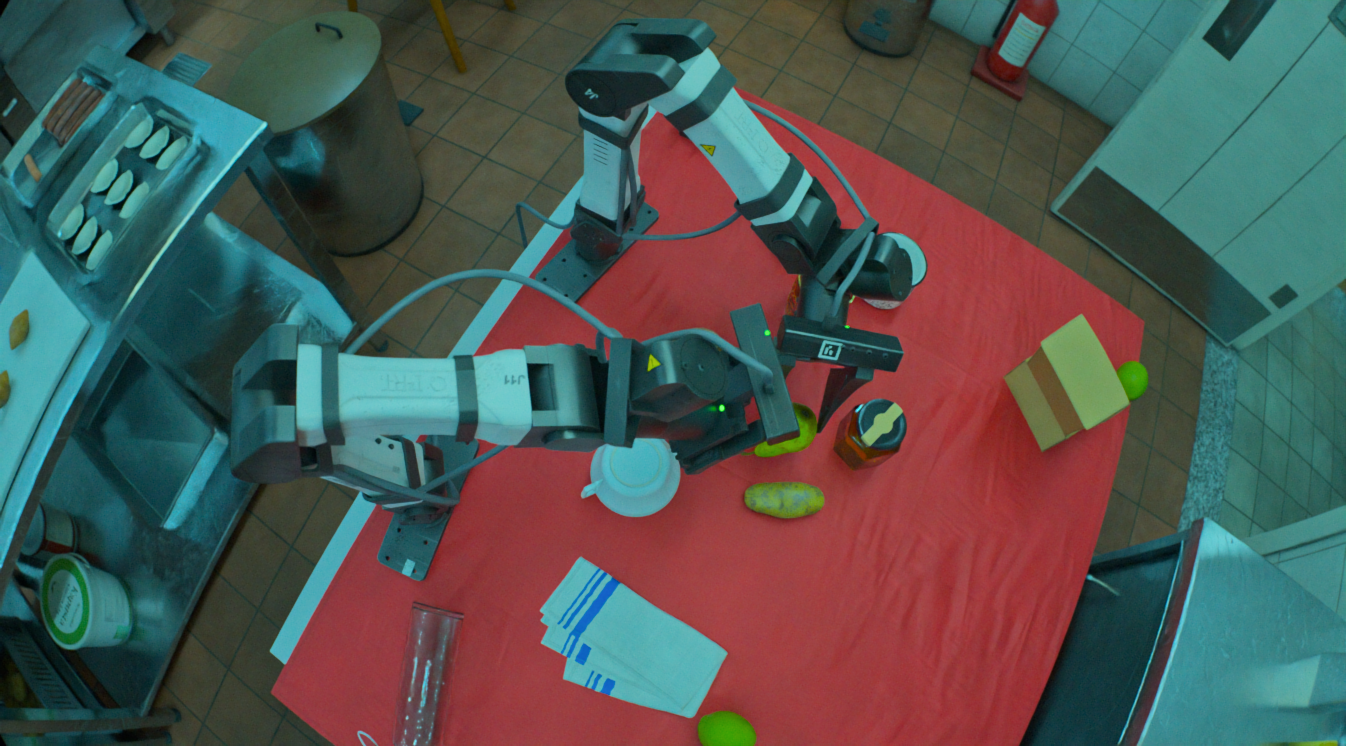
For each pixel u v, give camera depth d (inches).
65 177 32.81
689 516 34.04
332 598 30.89
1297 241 54.40
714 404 25.51
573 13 85.81
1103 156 67.09
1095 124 88.15
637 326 37.43
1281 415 73.13
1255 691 26.40
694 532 33.78
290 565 57.98
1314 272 55.09
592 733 29.83
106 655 44.51
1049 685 40.29
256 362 17.56
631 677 30.74
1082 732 33.21
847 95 83.59
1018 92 86.25
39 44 56.60
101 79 34.96
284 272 60.33
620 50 23.76
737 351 22.07
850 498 34.94
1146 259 74.62
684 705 30.04
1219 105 50.50
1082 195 73.88
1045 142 84.87
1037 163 83.07
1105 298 40.99
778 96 82.35
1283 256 57.56
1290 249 56.02
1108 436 37.34
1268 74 42.95
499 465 34.19
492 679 30.36
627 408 21.64
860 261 26.18
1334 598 34.27
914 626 32.71
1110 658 35.08
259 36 82.96
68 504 49.15
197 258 55.67
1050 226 79.23
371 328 20.79
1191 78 50.69
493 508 33.39
